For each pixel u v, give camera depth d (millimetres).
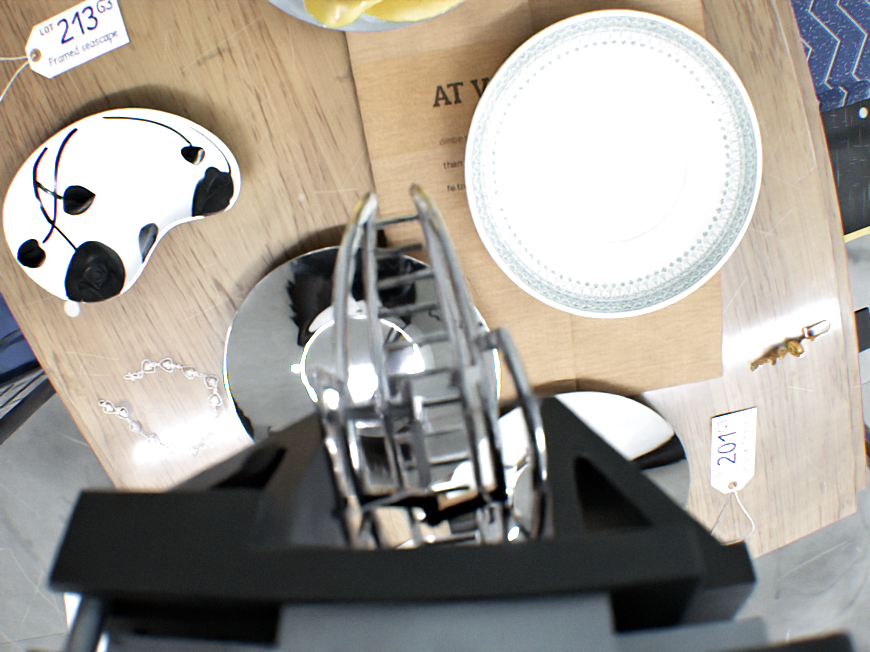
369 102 307
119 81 304
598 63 292
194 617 84
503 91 289
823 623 1421
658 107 301
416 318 340
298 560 78
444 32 296
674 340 351
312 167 322
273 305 337
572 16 293
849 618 1422
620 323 347
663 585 72
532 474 111
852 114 712
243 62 303
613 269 327
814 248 337
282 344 350
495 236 311
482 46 298
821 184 344
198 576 78
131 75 303
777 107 310
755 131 290
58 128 311
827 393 369
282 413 363
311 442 116
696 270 318
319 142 317
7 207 307
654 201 317
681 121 302
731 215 310
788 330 354
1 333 950
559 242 323
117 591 77
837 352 359
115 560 80
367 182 325
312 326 348
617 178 314
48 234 324
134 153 312
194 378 361
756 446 381
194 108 310
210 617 84
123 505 87
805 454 384
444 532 398
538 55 284
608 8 291
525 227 319
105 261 324
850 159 732
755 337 355
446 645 71
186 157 312
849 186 744
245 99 309
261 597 75
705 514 398
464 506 119
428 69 302
